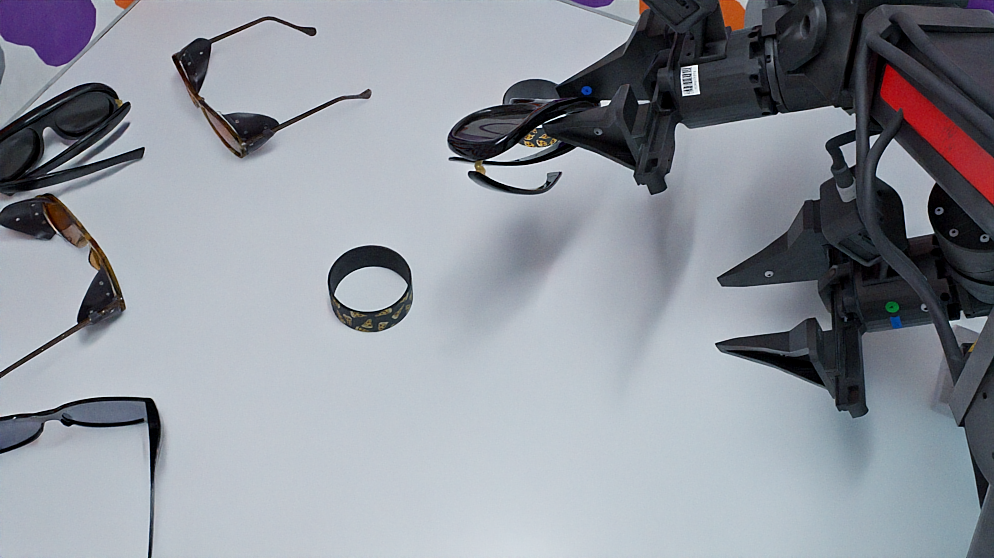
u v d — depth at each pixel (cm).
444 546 68.3
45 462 70.8
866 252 57.7
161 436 68.2
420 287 80.6
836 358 61.2
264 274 80.8
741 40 59.6
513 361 76.9
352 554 67.8
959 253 54.1
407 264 78.4
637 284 81.4
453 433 73.2
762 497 71.1
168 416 73.2
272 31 97.4
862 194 45.0
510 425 73.8
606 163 88.9
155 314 78.3
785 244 67.7
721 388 76.1
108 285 74.6
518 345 77.7
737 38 59.9
